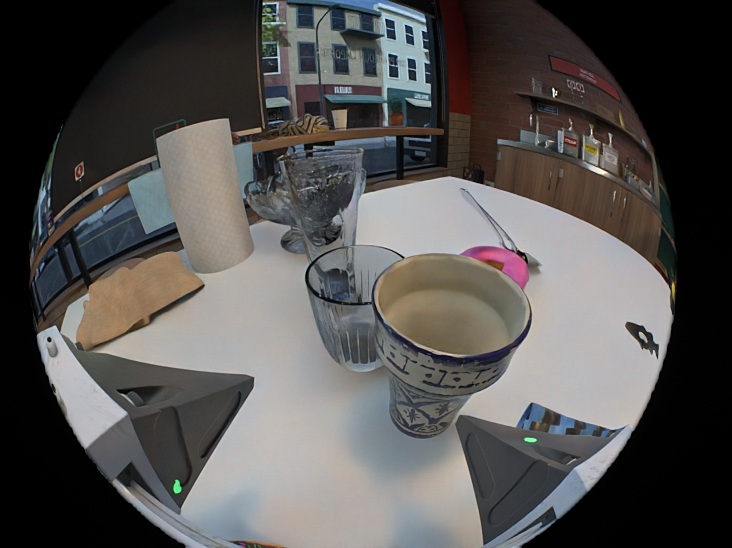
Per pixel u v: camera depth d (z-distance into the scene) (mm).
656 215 531
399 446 154
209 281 354
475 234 440
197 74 848
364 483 132
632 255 342
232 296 320
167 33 545
